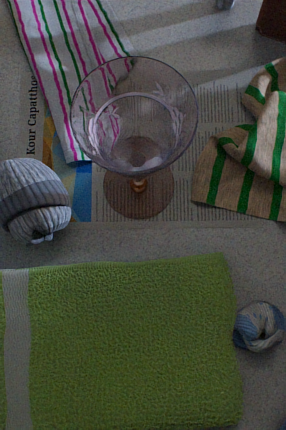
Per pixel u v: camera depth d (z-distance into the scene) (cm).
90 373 47.0
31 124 54.6
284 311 50.6
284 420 48.4
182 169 53.6
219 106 55.1
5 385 46.8
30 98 55.2
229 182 52.6
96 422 46.3
